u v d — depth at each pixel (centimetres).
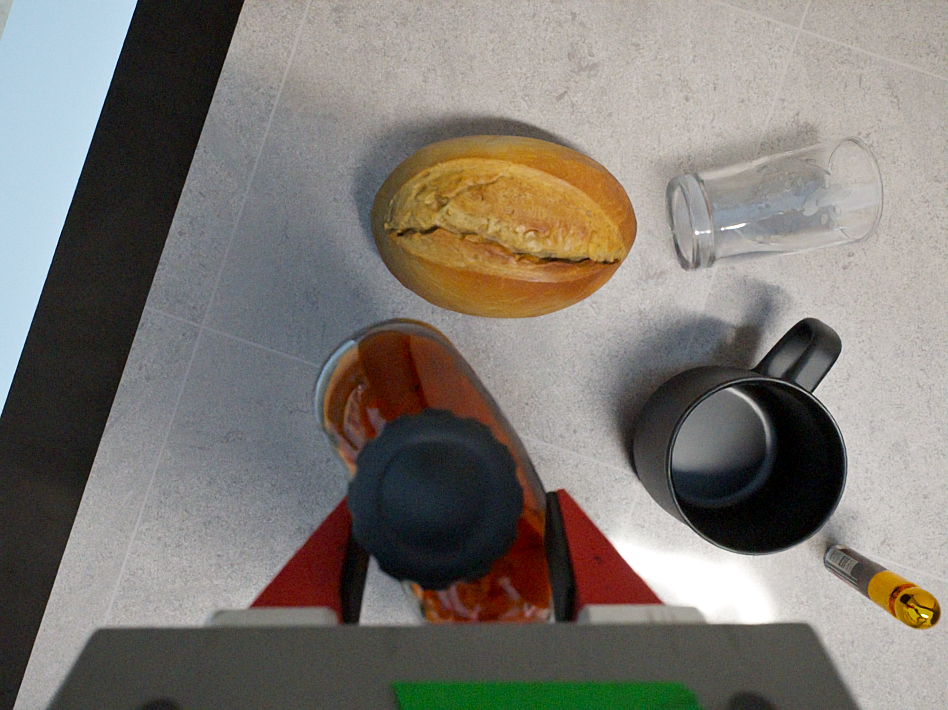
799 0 42.2
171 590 43.7
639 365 42.9
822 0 42.2
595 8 42.4
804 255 42.5
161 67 119.4
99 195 120.1
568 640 9.4
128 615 43.7
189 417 43.4
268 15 42.7
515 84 42.6
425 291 38.1
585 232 35.9
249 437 43.4
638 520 43.1
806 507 36.5
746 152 42.5
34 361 121.0
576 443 43.0
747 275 42.6
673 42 42.4
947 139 42.3
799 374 35.4
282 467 43.4
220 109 42.9
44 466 121.4
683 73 42.4
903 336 42.6
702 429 42.2
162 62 119.4
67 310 120.7
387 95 42.7
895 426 42.7
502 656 9.2
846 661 43.1
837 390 42.7
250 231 43.1
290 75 42.8
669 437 35.0
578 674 8.9
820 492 35.9
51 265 120.5
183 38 119.3
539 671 9.0
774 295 42.6
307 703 8.5
